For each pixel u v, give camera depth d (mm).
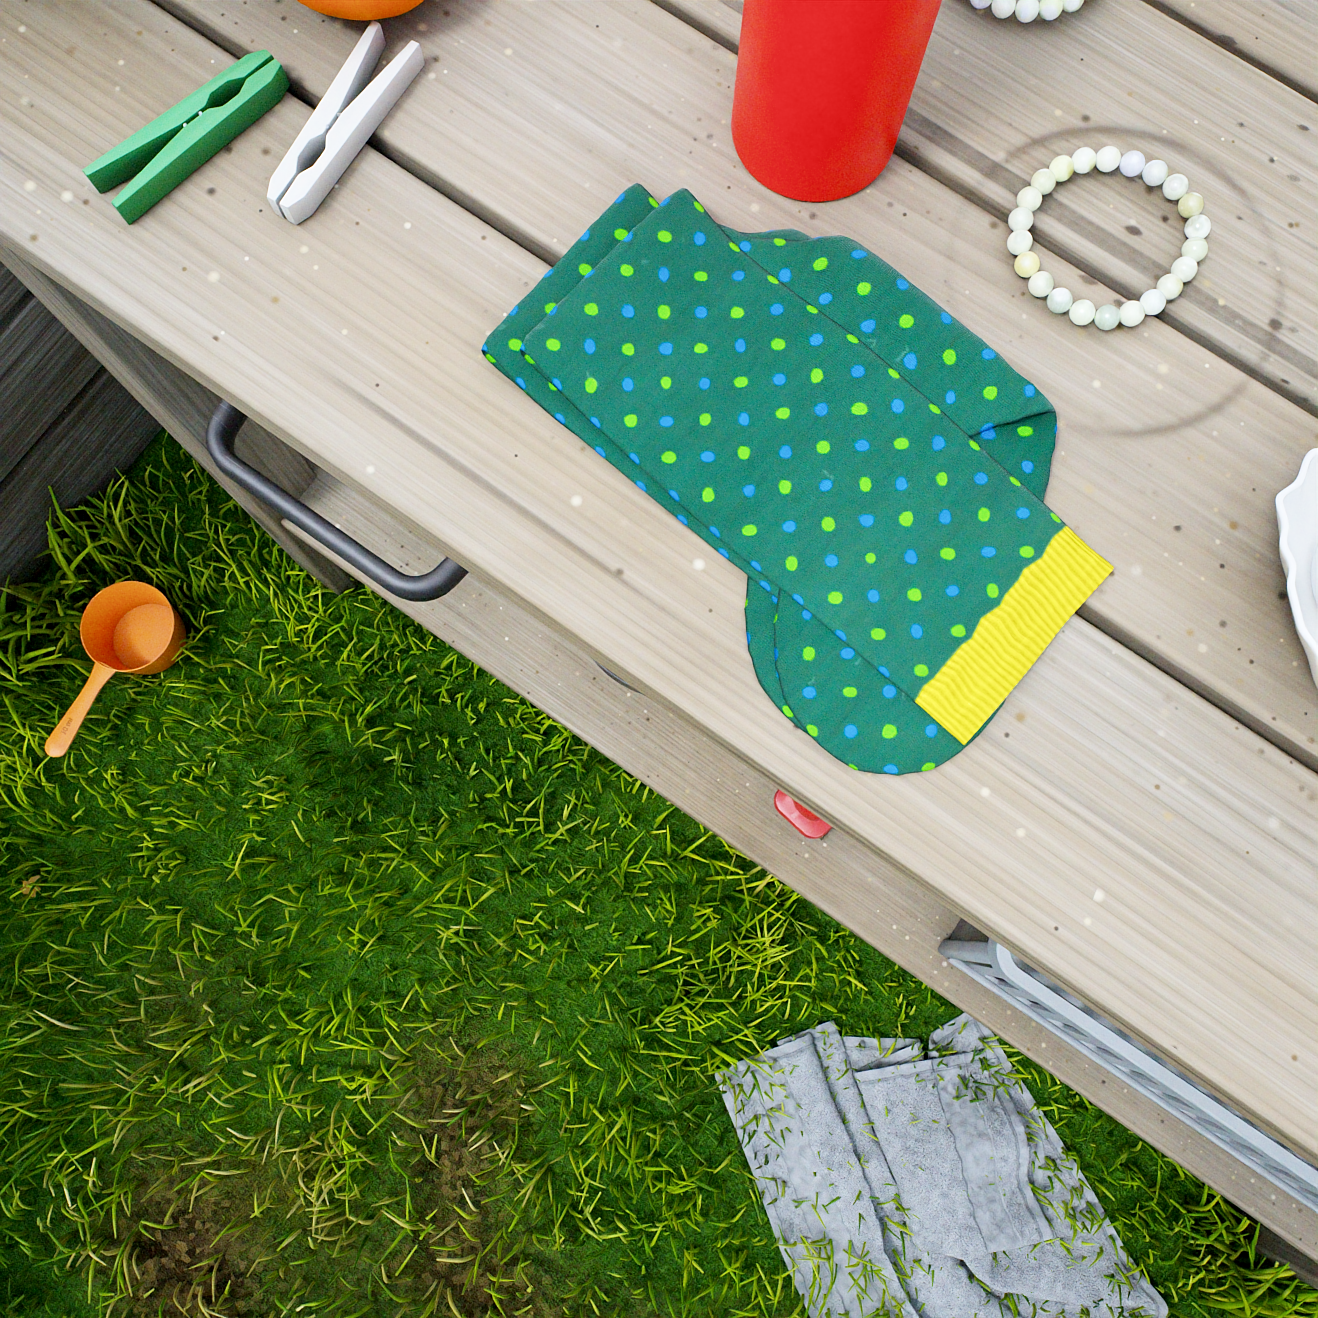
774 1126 1108
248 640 1200
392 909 1115
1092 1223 1077
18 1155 1059
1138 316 378
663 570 371
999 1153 1073
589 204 394
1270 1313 1030
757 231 393
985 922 354
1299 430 381
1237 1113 890
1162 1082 737
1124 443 379
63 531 1193
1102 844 356
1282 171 399
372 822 1166
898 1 310
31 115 400
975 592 362
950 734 358
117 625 1196
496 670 956
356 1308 1082
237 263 390
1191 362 385
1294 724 362
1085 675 366
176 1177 1103
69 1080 1118
